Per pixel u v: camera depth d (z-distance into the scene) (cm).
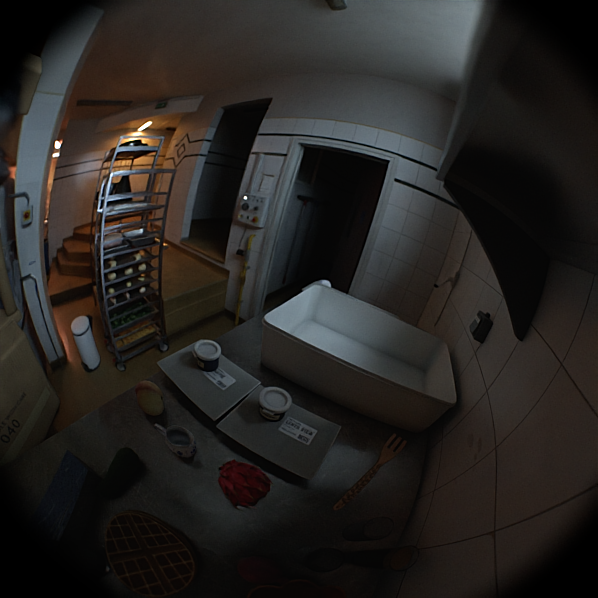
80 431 14.7
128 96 88.1
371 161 383.8
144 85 82.6
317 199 330.5
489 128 8.7
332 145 161.4
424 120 117.6
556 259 16.2
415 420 49.4
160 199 280.4
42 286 50.2
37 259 38.9
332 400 58.8
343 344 87.8
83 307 158.6
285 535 18.3
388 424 54.1
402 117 125.9
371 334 88.6
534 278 23.5
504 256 27.1
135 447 24.6
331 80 133.3
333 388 57.1
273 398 44.9
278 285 349.4
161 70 66.2
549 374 12.8
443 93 87.2
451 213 138.1
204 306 227.9
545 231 16.9
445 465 31.1
